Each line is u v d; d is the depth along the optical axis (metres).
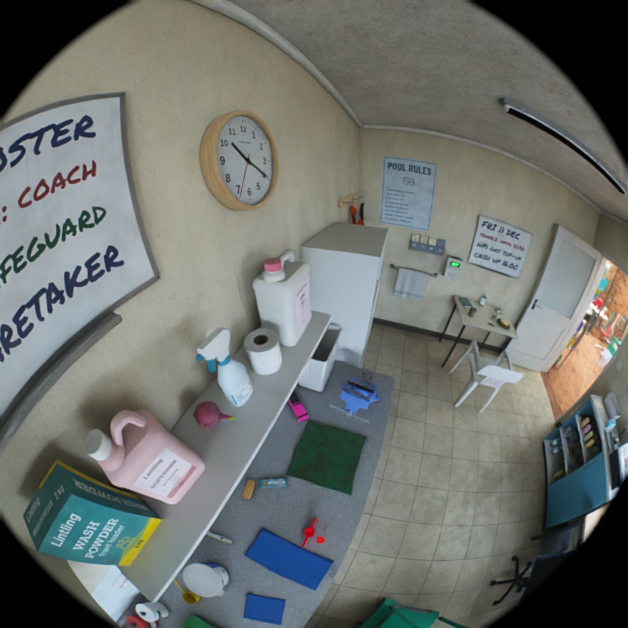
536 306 1.534
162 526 0.246
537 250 1.341
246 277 0.662
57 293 0.174
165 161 0.292
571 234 0.851
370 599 0.497
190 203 0.391
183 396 0.496
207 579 0.292
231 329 0.649
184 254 0.421
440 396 1.924
